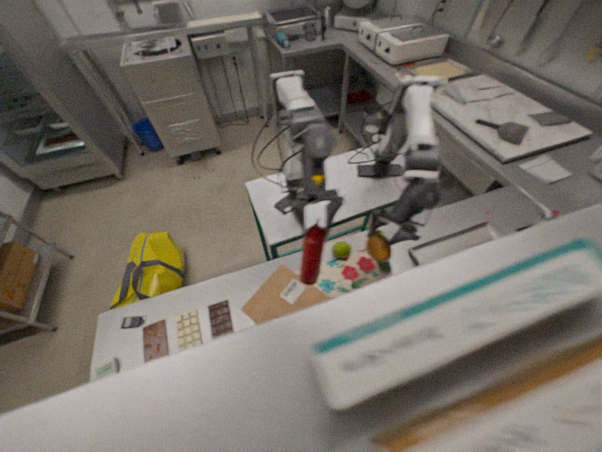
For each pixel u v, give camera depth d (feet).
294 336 0.873
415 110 2.157
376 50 6.272
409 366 0.669
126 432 0.735
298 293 2.750
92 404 0.778
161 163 8.499
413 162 2.041
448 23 6.118
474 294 0.776
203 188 7.719
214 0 7.054
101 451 0.713
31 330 5.395
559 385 0.634
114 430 0.739
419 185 1.971
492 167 3.837
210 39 6.871
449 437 0.582
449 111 4.559
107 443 0.723
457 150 4.341
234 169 8.174
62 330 5.368
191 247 6.480
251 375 0.807
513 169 3.776
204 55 7.105
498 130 4.119
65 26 6.555
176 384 0.800
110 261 6.322
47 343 5.226
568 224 1.101
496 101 4.696
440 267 1.003
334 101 9.185
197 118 7.353
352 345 0.705
